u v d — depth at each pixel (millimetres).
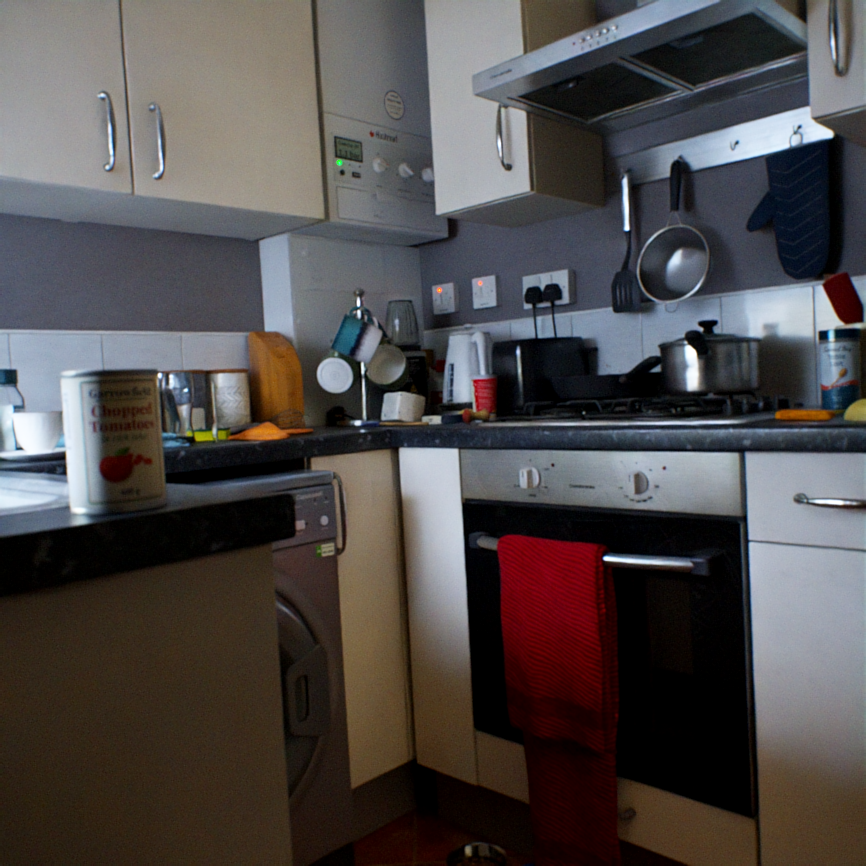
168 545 645
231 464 1563
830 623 1246
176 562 660
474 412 1901
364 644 1819
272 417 2022
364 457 1824
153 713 645
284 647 1514
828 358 1533
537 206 2067
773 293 1838
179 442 1652
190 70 1822
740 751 1355
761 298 1857
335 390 2158
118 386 643
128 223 2001
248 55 1928
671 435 1381
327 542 1641
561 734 1506
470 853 1733
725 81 1762
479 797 1851
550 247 2249
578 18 2046
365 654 1821
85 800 607
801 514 1264
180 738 661
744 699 1344
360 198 2193
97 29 1675
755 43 1579
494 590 1698
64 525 597
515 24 1899
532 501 1620
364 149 2203
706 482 1368
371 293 2445
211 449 1535
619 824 1536
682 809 1444
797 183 1743
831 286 1589
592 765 1500
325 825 1631
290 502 727
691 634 1401
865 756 1224
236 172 1902
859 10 1407
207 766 678
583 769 1520
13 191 1655
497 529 1681
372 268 2449
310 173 2052
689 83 1770
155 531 638
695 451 1387
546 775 1570
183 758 663
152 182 1756
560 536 1574
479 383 1960
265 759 717
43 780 586
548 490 1591
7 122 1552
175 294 2142
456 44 2025
